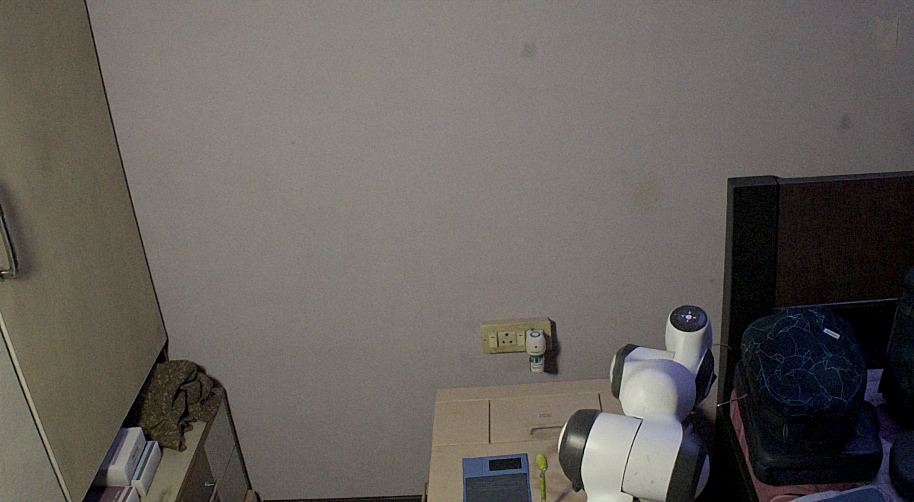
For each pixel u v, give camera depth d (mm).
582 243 2306
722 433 2431
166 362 2418
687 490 1257
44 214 1808
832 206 2171
